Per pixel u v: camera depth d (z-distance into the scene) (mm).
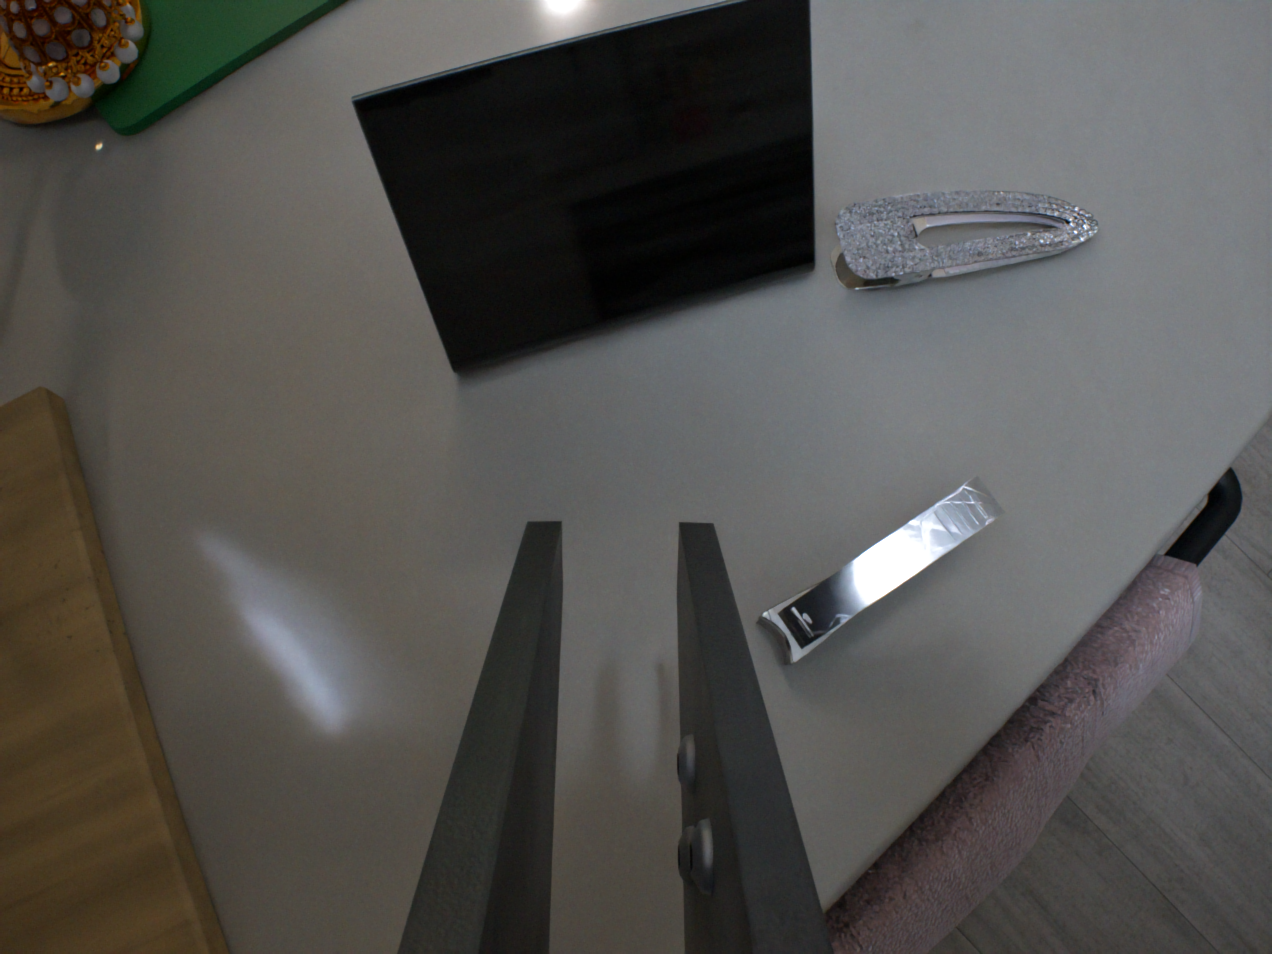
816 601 197
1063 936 852
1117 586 210
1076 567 211
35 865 183
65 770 189
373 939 189
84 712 193
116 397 229
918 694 203
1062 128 251
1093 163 247
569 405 226
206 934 181
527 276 209
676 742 201
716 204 209
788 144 203
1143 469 219
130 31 232
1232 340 230
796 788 197
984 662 205
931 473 219
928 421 223
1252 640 938
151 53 261
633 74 182
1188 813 884
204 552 216
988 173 246
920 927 296
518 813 63
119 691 195
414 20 267
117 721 192
